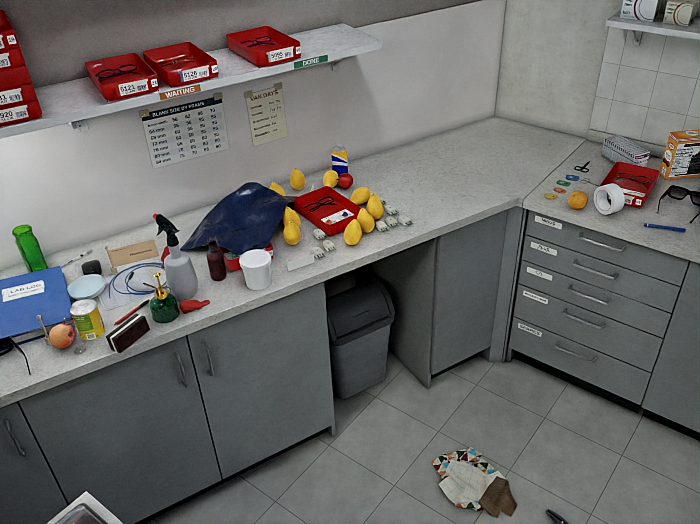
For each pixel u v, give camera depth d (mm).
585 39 2735
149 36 2153
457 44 2836
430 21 2701
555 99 2946
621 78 2715
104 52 2104
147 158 2350
